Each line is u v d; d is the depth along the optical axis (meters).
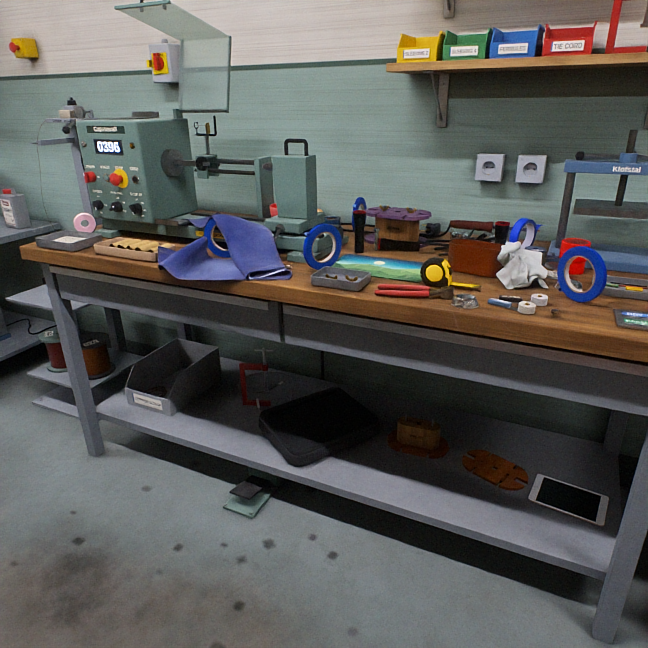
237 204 2.087
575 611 1.389
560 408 1.820
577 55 1.241
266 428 1.787
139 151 1.569
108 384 2.512
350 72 1.702
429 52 1.389
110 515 1.736
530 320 1.062
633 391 1.050
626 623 1.355
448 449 1.730
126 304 1.615
